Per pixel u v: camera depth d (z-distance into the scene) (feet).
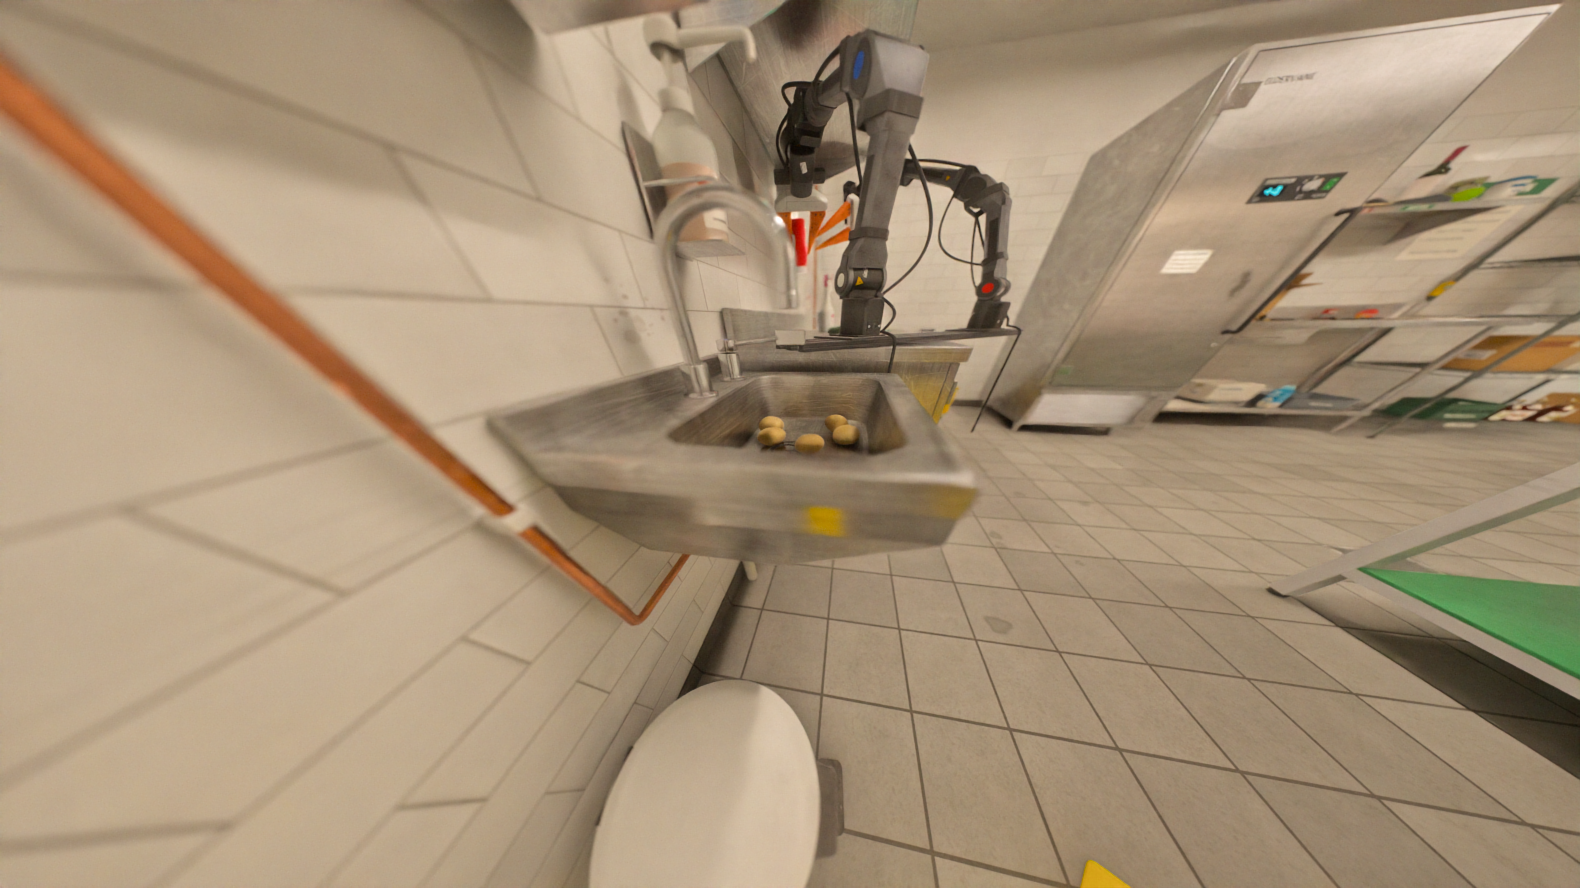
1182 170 3.673
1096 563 3.199
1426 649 2.338
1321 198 3.647
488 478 0.749
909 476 0.643
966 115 5.077
